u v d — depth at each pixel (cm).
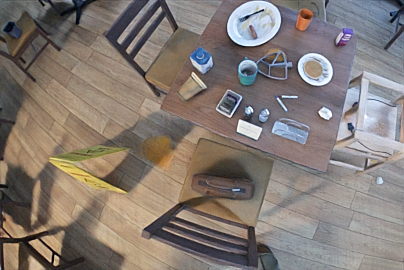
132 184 147.6
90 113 165.2
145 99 173.0
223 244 77.4
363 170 143.8
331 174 158.4
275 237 139.9
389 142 96.6
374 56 200.2
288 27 113.8
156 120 167.2
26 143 148.4
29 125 155.1
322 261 133.0
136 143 159.4
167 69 133.3
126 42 110.1
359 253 134.8
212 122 93.5
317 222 144.6
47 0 182.4
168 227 77.9
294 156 89.8
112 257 123.8
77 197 138.3
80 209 135.0
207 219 142.6
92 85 174.6
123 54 110.4
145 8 208.3
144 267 124.2
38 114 160.1
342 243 138.3
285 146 91.2
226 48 107.1
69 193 138.5
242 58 105.4
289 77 103.0
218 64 103.7
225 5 117.4
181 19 204.0
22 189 131.3
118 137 159.9
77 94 170.6
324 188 154.3
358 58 198.0
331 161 145.7
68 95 169.6
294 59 106.7
